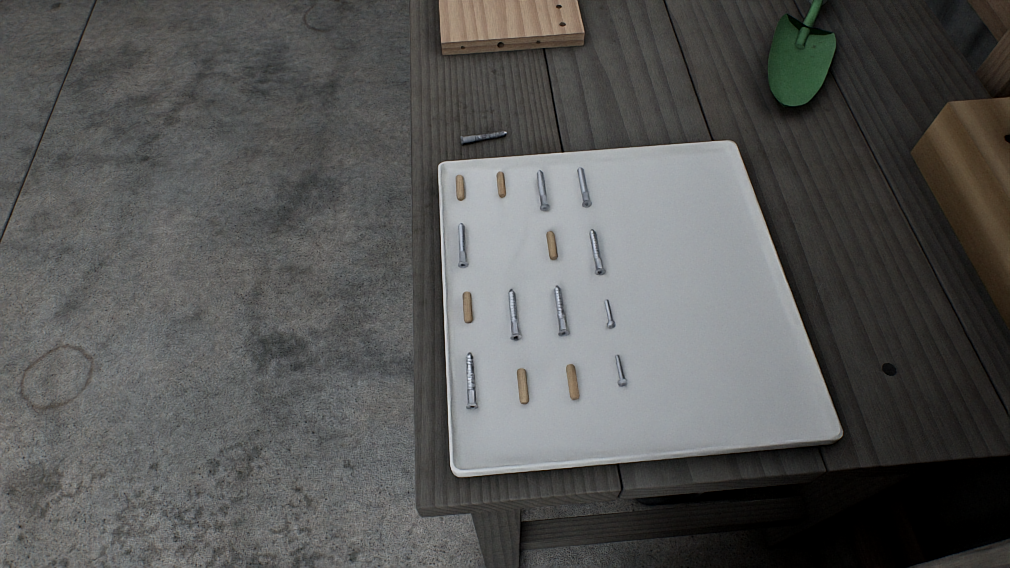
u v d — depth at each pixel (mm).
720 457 513
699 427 522
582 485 503
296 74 1940
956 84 729
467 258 612
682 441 516
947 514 979
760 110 713
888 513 1075
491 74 752
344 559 1224
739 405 531
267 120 1840
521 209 642
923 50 760
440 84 744
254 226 1642
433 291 598
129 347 1468
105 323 1502
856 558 1098
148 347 1467
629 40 779
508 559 1063
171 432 1361
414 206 651
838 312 579
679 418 526
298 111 1857
